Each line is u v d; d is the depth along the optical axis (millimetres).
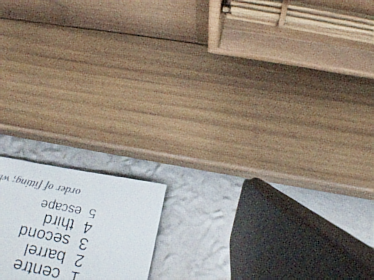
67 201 289
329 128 280
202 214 286
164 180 297
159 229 283
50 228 282
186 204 290
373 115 283
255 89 294
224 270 271
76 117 290
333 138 277
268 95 292
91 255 274
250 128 282
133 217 282
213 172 286
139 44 313
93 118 289
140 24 307
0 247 279
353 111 285
